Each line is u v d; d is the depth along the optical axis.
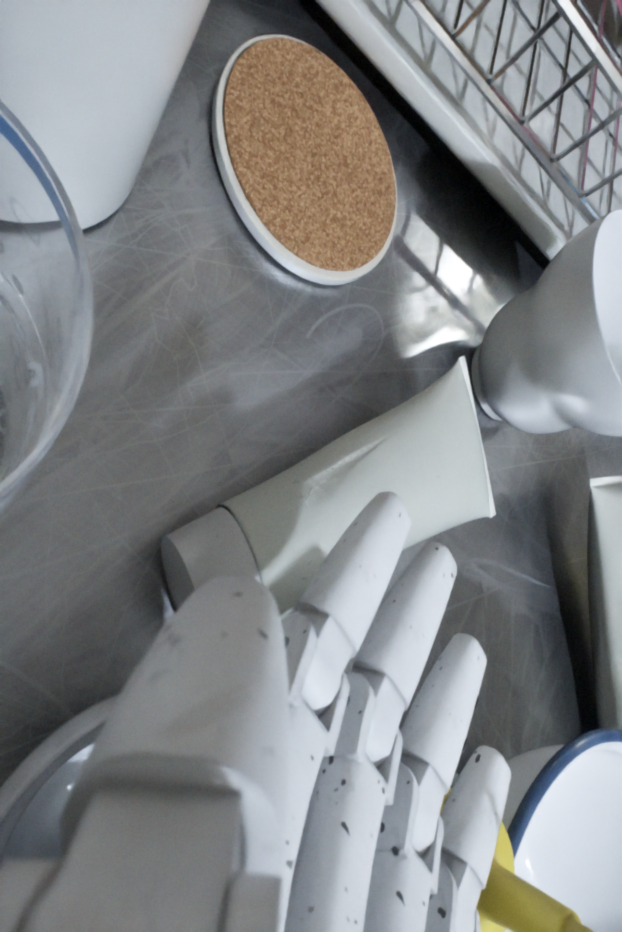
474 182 0.329
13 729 0.168
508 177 0.316
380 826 0.112
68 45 0.124
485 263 0.324
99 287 0.200
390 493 0.120
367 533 0.113
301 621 0.103
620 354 0.284
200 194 0.228
